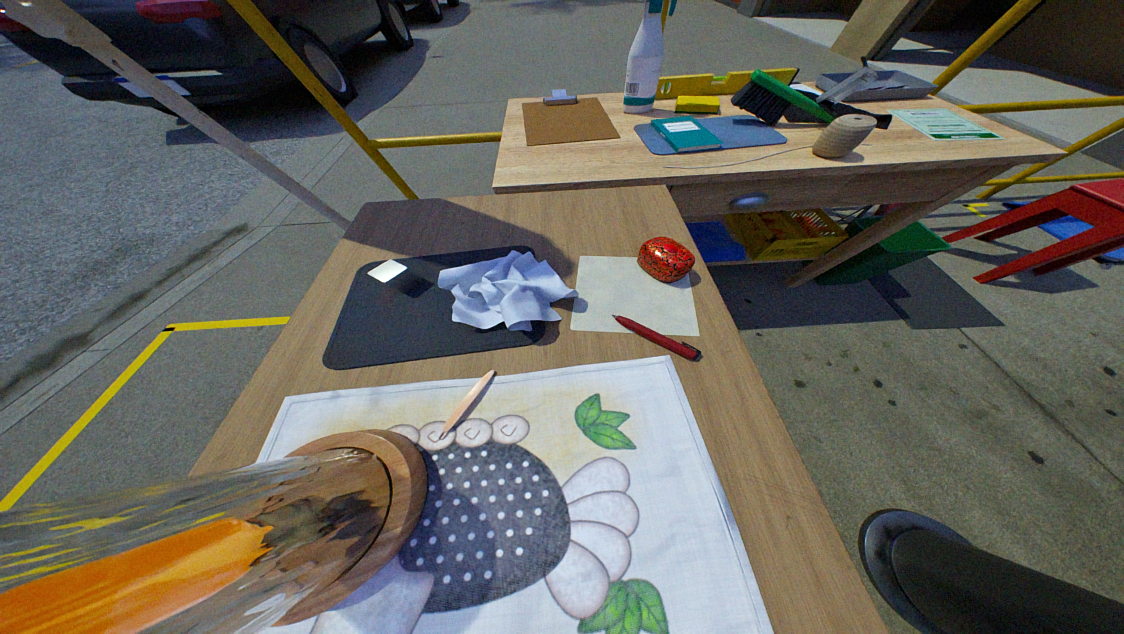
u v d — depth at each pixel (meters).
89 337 1.129
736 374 0.285
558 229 0.433
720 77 0.710
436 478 0.238
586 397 0.274
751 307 1.118
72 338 1.127
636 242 0.409
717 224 1.118
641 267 0.373
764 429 0.253
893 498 0.738
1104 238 0.884
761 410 0.263
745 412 0.263
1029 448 0.797
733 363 0.292
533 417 0.265
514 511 0.222
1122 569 0.646
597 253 0.398
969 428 0.832
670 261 0.320
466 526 0.218
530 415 0.266
